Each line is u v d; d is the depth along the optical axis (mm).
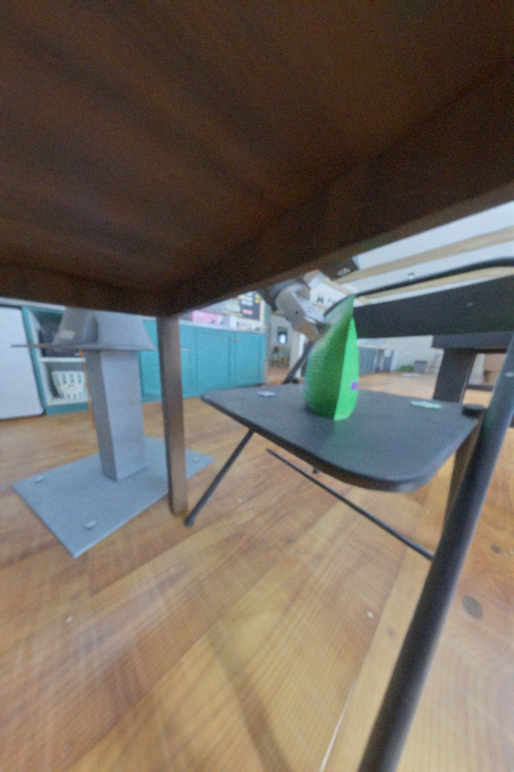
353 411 283
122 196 150
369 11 68
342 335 218
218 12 68
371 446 173
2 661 267
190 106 95
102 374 550
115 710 233
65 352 1302
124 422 618
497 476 719
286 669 266
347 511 540
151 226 185
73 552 405
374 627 309
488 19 69
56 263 268
